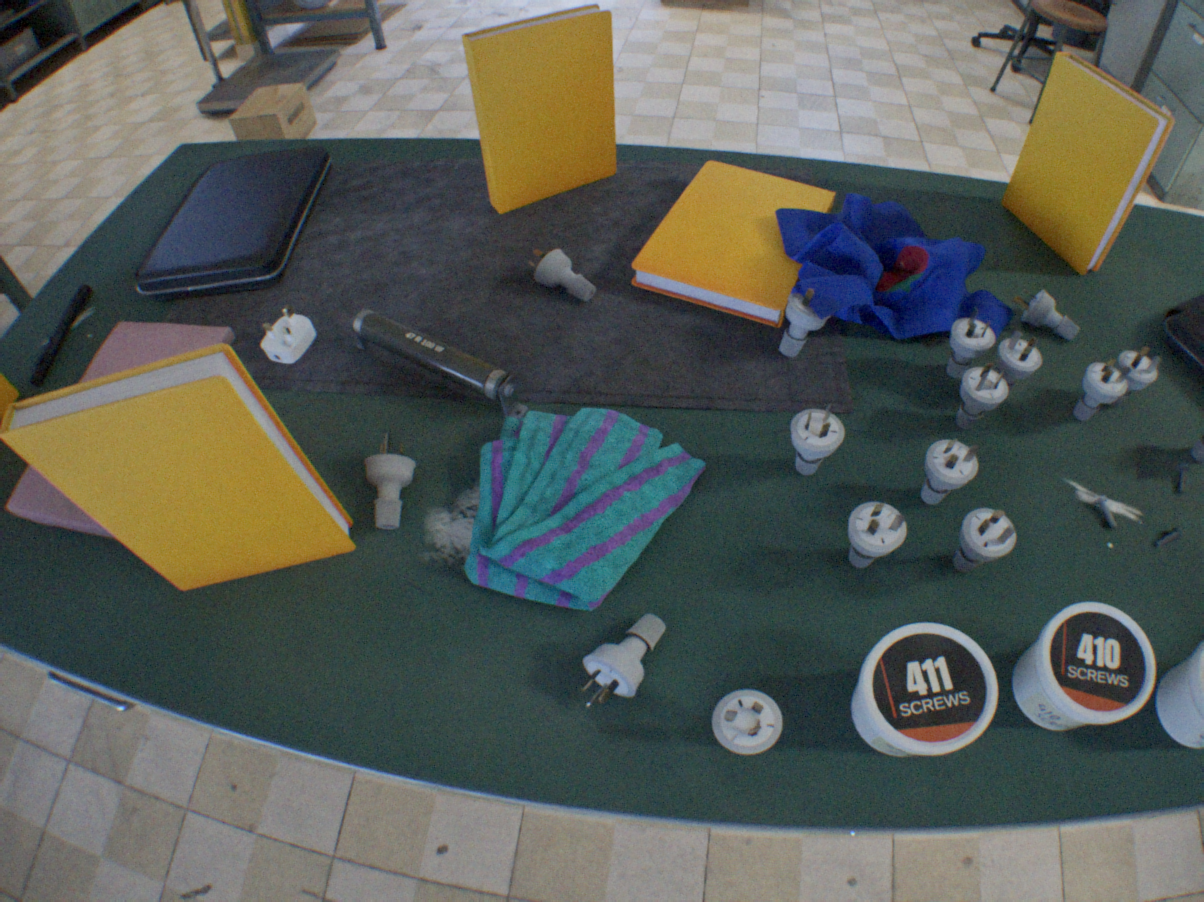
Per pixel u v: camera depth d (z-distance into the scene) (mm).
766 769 394
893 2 3585
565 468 506
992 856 954
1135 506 529
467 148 857
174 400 316
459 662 432
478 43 600
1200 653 377
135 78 2929
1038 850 955
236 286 653
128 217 762
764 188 759
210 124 2509
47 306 646
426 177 808
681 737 407
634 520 486
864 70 2877
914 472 550
